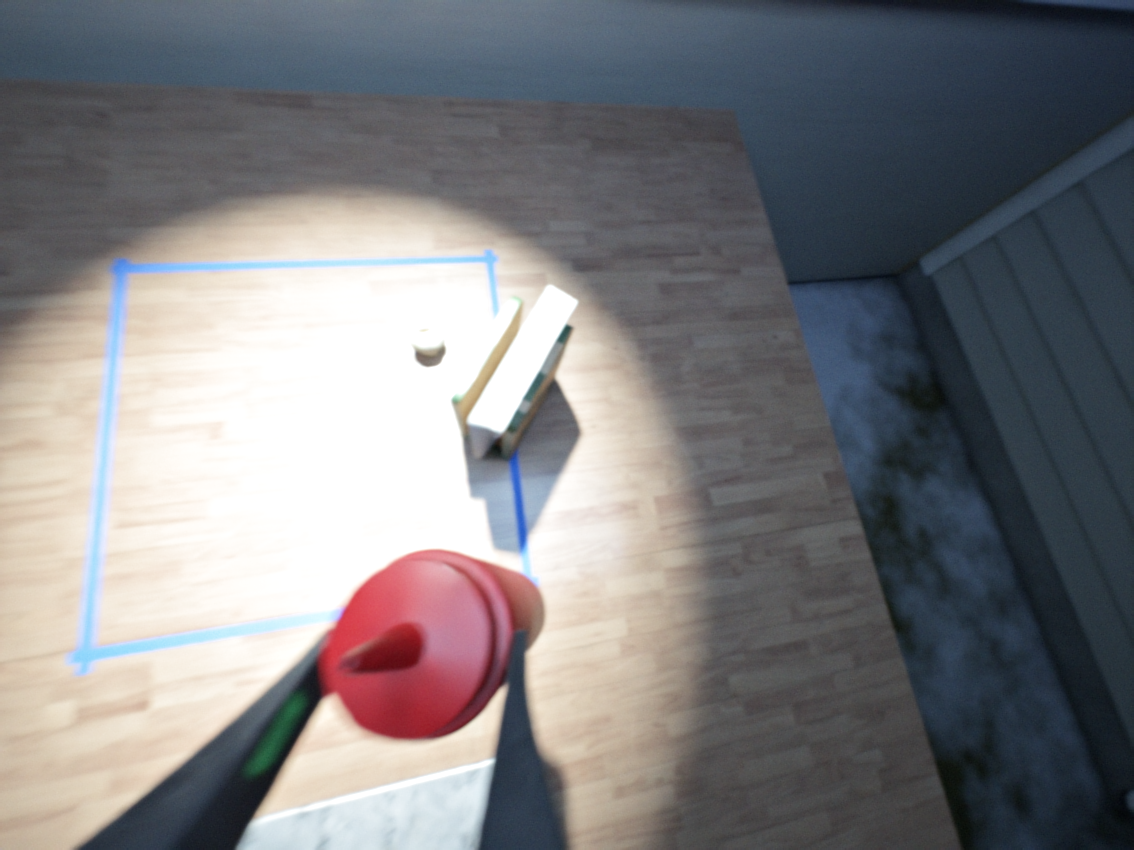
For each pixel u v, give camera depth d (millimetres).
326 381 558
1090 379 1313
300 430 537
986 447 1611
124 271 553
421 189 655
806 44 817
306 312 577
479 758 478
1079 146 1246
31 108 589
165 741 438
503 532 544
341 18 652
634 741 507
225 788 91
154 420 514
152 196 585
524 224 668
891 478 1590
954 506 1602
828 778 530
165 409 519
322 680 125
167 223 578
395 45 699
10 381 500
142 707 443
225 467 513
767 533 600
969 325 1606
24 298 525
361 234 620
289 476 521
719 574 575
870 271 1769
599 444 595
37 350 513
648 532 574
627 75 813
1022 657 1488
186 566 480
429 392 576
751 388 657
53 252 545
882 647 584
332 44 682
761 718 536
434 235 638
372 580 124
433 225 642
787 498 619
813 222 1371
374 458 542
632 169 731
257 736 100
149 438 508
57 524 471
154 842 79
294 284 584
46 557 462
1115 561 1312
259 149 629
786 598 581
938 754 1357
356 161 649
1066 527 1415
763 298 705
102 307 537
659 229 707
